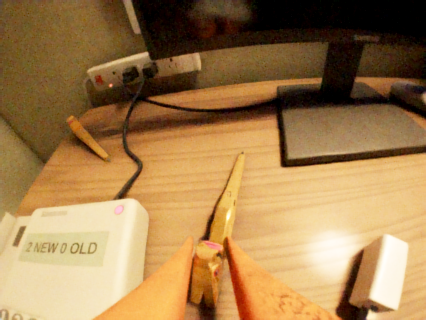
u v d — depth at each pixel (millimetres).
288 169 211
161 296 66
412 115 240
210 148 253
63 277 118
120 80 356
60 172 269
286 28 179
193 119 307
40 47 312
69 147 315
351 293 117
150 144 279
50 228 152
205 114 312
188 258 111
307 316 50
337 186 184
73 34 304
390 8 144
